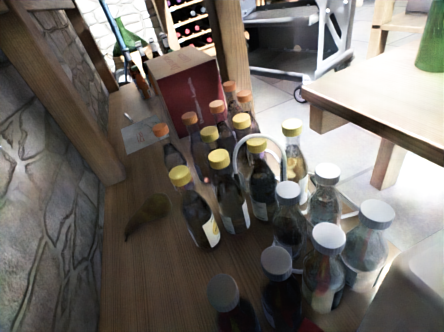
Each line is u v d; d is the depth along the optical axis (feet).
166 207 1.741
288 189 1.041
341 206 1.532
